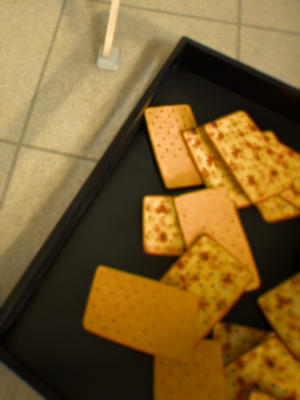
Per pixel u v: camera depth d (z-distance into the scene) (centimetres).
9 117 52.3
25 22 60.4
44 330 39.2
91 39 58.6
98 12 61.2
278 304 39.3
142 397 36.5
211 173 46.1
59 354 38.2
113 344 38.6
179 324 37.7
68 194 47.1
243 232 43.6
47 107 53.0
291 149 48.4
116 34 59.0
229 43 57.8
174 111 50.3
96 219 44.5
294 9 60.9
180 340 37.0
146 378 37.2
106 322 38.9
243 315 39.6
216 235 42.2
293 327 37.9
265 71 55.3
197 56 51.6
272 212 44.2
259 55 56.7
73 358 38.1
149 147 48.8
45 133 51.1
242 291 38.6
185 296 38.8
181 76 53.9
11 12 61.5
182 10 61.1
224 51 57.1
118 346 38.5
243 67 48.9
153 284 39.8
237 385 35.8
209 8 61.3
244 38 58.3
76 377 37.3
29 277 37.4
